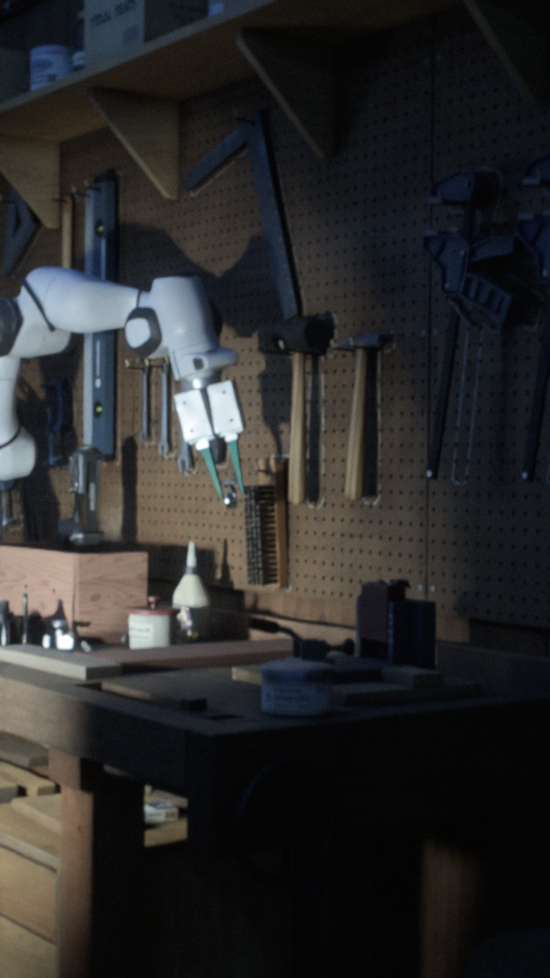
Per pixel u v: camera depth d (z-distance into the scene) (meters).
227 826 1.834
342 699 2.041
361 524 2.589
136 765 1.963
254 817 1.846
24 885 2.344
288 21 2.485
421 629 2.198
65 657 2.370
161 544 3.109
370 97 2.563
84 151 3.358
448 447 2.413
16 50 3.675
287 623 2.701
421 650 2.198
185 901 2.369
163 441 3.067
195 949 2.382
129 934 2.207
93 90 2.932
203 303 2.608
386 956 2.581
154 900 2.337
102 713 2.034
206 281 2.969
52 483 3.489
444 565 2.422
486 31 2.177
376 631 2.231
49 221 3.440
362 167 2.581
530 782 2.125
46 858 2.285
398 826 1.989
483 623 2.386
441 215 2.423
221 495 2.643
